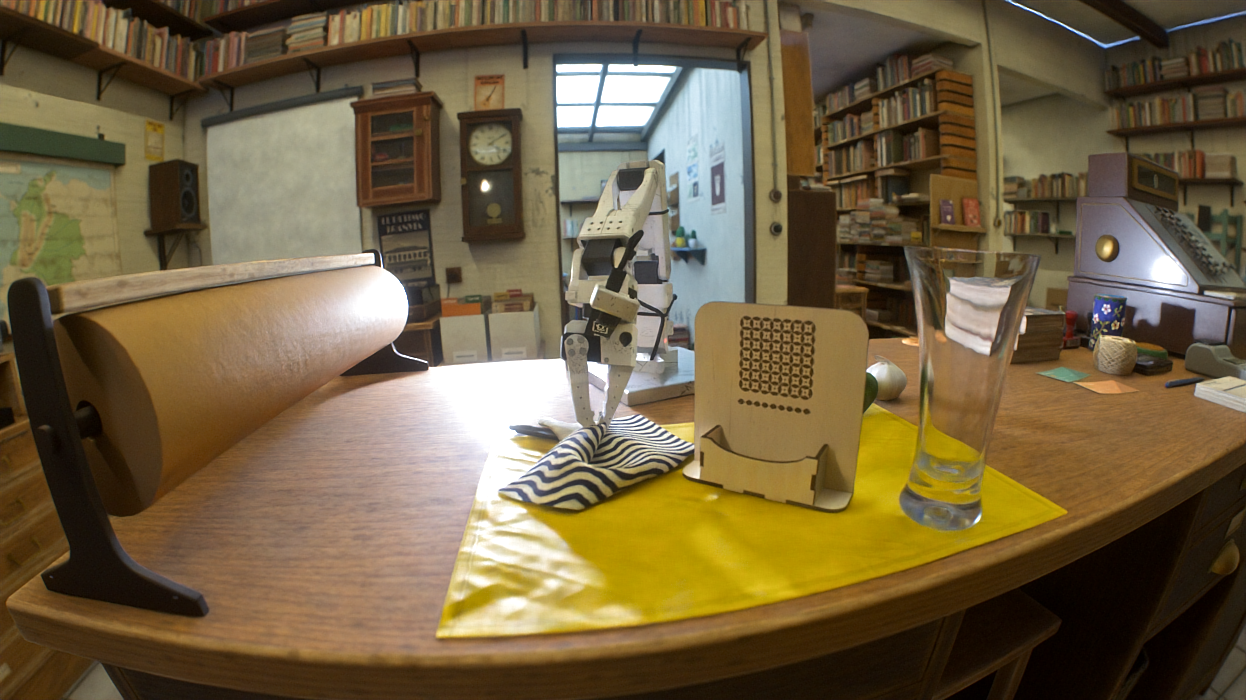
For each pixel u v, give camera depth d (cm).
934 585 23.3
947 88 291.5
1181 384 49.6
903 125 347.4
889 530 28.5
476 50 232.9
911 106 331.9
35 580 17.2
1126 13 216.6
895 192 381.4
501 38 225.1
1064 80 291.0
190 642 17.4
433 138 228.1
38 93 101.8
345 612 21.8
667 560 27.4
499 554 28.0
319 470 38.6
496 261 261.5
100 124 142.5
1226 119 190.7
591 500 33.4
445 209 250.6
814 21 307.1
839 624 22.5
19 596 15.4
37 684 63.8
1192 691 61.6
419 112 218.0
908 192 383.3
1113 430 38.8
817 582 24.4
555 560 27.5
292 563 25.3
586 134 601.3
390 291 62.9
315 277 46.4
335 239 240.2
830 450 33.2
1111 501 27.0
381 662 19.1
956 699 75.2
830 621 22.3
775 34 255.0
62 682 72.8
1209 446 31.4
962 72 300.8
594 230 46.5
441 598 23.8
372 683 19.1
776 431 35.4
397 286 66.4
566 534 30.3
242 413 28.6
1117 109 287.5
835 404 32.4
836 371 32.0
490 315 222.6
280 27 192.5
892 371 52.0
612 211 49.6
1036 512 27.6
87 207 141.6
